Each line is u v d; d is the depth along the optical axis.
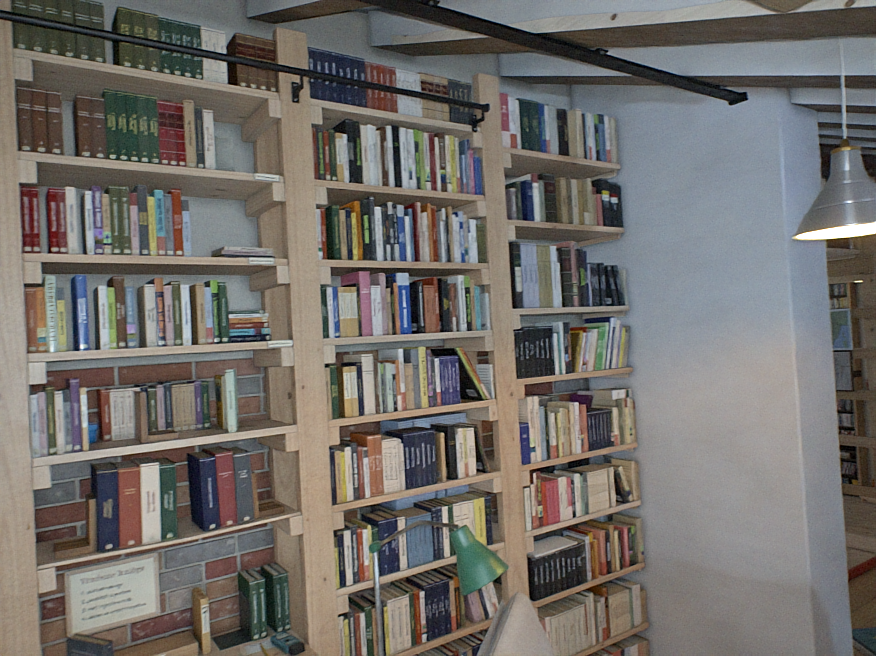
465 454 2.711
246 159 2.565
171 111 2.117
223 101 2.298
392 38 2.731
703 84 2.476
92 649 1.848
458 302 2.743
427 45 2.620
